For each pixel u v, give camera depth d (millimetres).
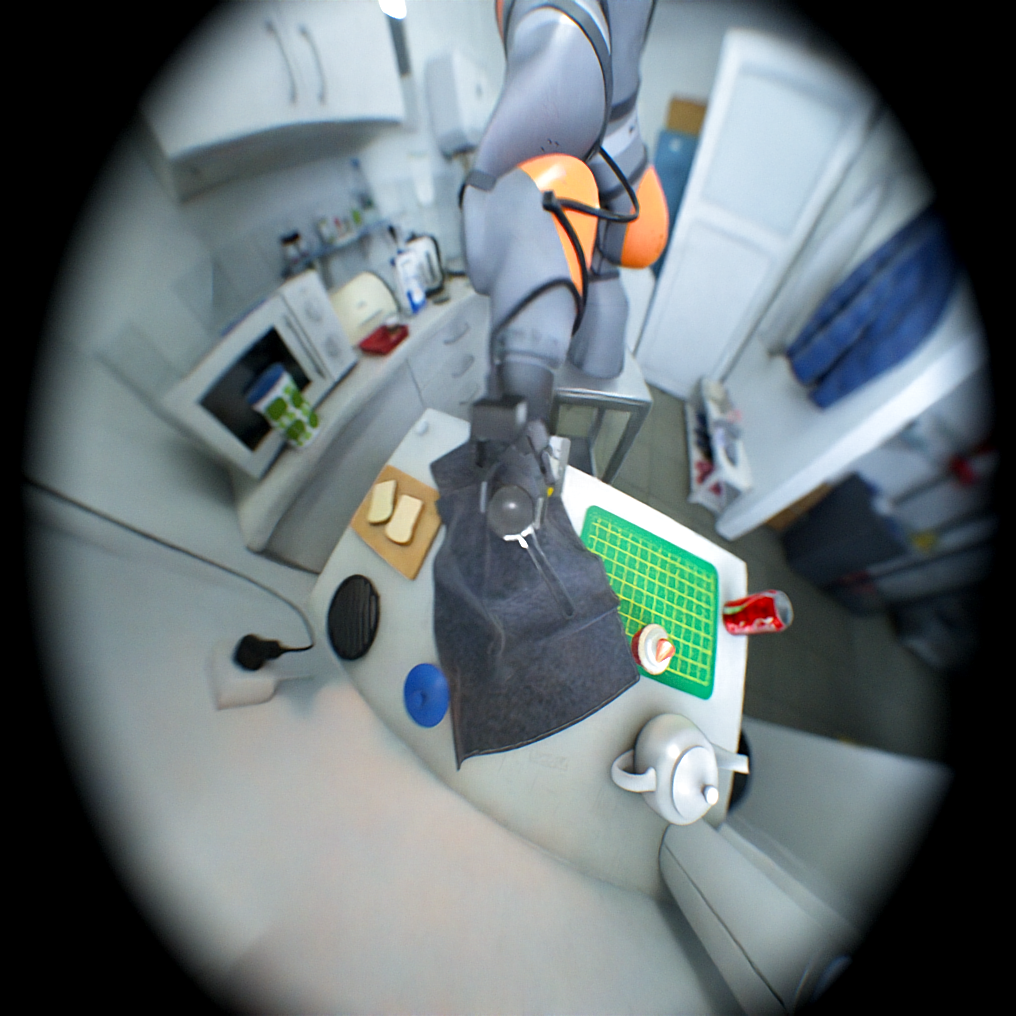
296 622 302
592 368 618
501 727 270
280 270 414
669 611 322
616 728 258
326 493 507
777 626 192
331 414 459
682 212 779
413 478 461
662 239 314
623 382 622
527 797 225
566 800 219
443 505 408
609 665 296
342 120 240
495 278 170
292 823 80
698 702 251
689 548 370
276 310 292
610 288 467
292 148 229
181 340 229
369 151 444
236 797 61
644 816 192
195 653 101
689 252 920
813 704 548
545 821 207
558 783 231
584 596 334
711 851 113
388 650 324
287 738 135
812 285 427
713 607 311
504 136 117
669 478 1313
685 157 872
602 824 197
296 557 451
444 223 939
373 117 285
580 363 648
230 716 99
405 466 498
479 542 322
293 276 462
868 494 450
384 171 536
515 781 237
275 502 351
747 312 913
